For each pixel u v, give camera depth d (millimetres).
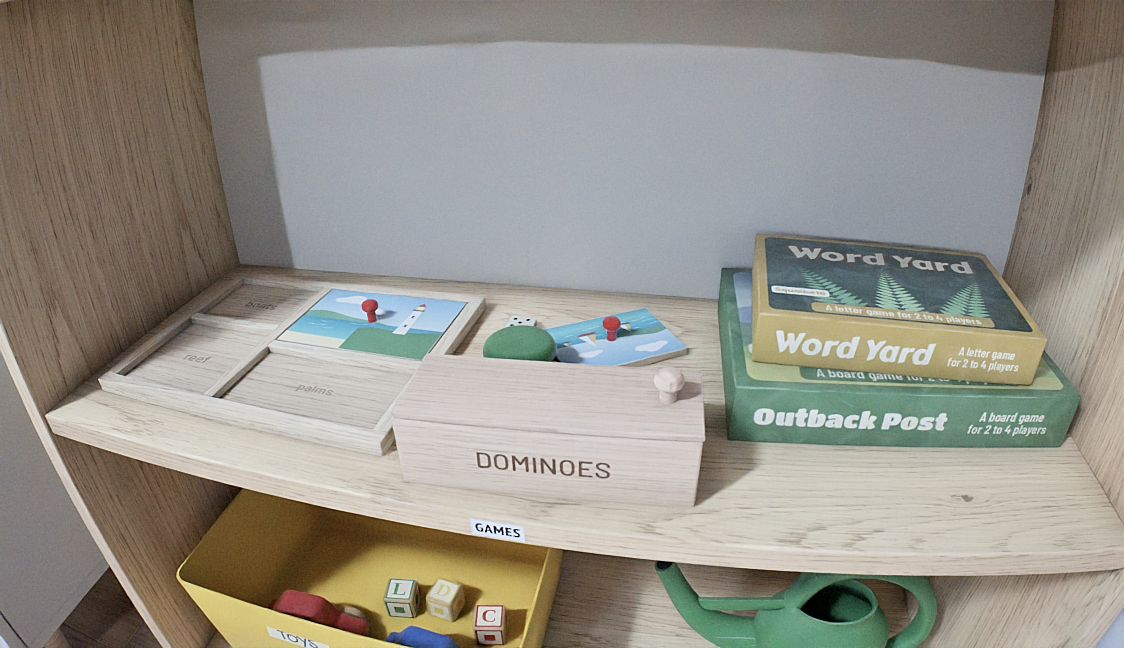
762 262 482
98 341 498
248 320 556
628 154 566
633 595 720
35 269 426
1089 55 390
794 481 387
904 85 493
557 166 583
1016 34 454
